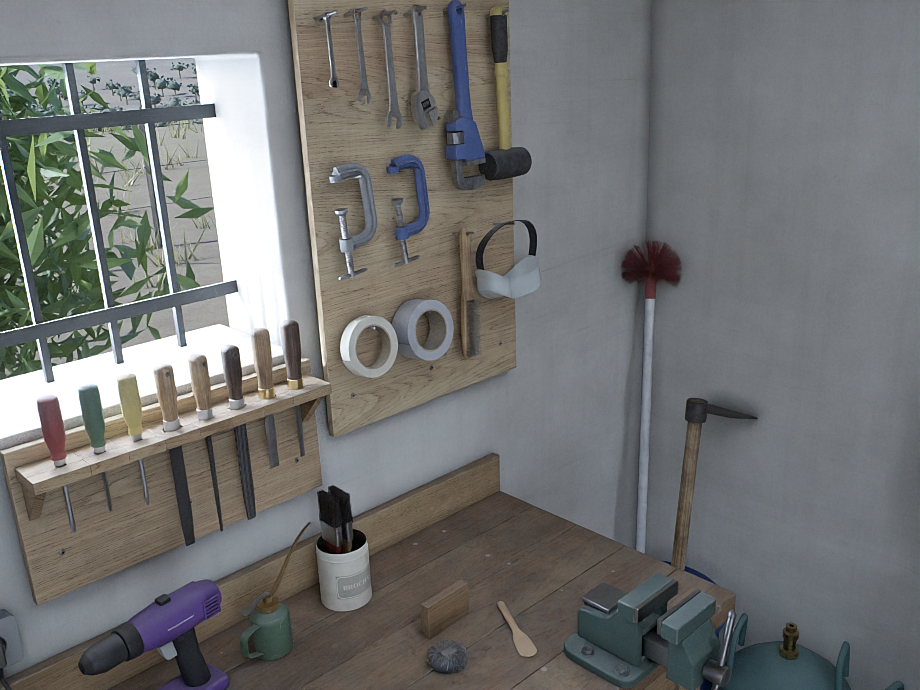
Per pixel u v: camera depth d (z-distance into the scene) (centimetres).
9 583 132.9
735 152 204.0
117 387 130.2
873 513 201.8
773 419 214.3
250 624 150.0
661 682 160.8
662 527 248.3
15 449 126.1
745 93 198.7
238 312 170.0
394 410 174.9
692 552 242.8
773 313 207.3
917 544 196.1
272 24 143.5
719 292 216.3
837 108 184.9
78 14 123.0
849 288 192.7
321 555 160.7
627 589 165.8
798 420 209.5
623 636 142.8
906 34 172.0
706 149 209.1
